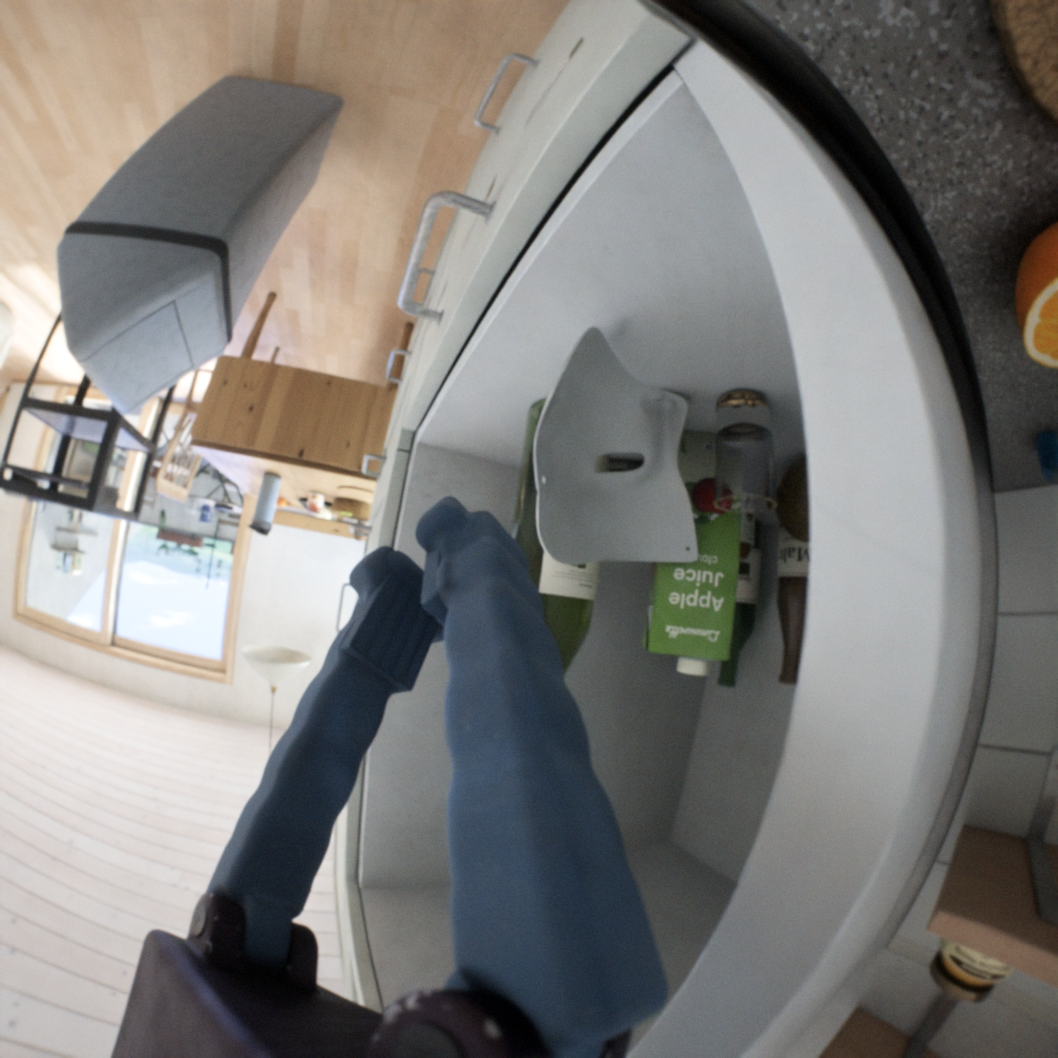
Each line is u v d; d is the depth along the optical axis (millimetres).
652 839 552
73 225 257
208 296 498
